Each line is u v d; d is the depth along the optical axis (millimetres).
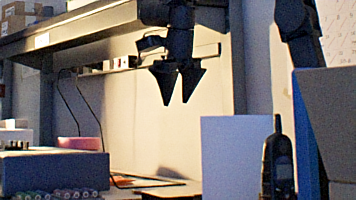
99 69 2322
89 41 2497
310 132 696
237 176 1247
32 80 3274
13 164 1493
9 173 1485
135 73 2309
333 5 1486
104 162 1602
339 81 507
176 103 2052
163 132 2108
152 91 2192
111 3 1723
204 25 1722
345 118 512
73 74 2559
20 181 1494
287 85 1603
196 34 1981
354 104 500
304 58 1109
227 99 1723
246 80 1748
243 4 1785
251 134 1250
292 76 717
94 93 2604
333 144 530
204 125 1289
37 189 1510
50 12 3044
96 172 1587
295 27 1110
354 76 493
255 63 1720
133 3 1635
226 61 1740
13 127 2103
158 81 1262
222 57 1757
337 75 507
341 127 518
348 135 514
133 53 2335
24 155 1513
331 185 542
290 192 978
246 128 1256
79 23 1933
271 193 962
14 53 2470
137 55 2307
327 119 528
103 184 1590
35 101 3211
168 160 2068
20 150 1733
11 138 2056
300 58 1113
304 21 1110
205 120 1290
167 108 2098
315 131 543
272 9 1676
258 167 1235
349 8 1442
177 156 2023
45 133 2930
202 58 1942
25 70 3380
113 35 2324
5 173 1481
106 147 2470
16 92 3487
